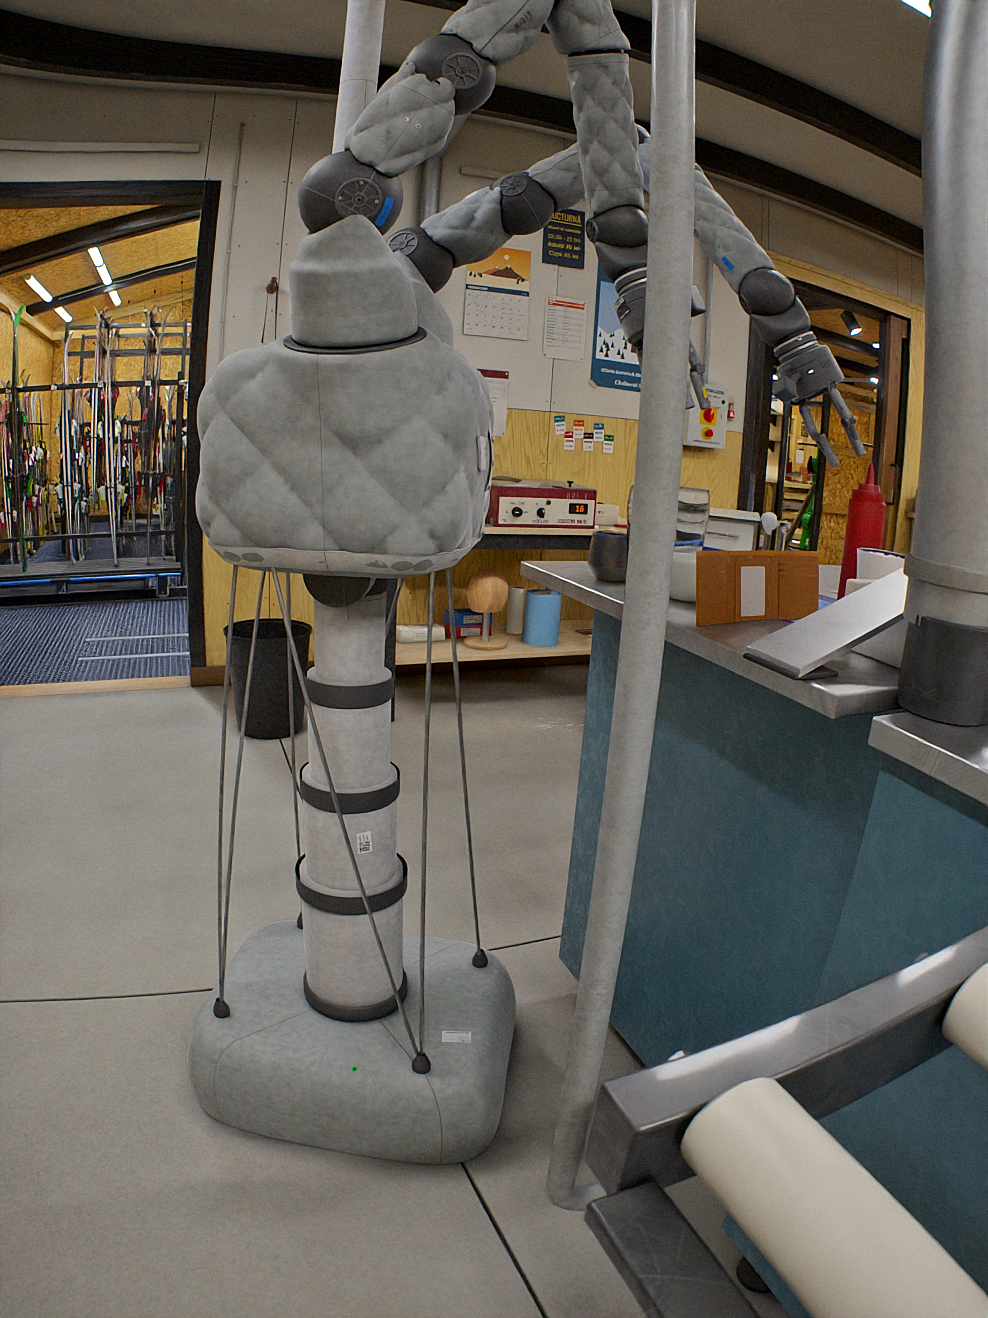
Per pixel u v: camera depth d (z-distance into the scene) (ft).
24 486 14.661
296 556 2.994
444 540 3.004
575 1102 2.184
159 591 16.126
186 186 8.842
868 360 27.914
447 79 2.242
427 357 2.767
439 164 9.748
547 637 10.908
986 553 2.002
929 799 2.044
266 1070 3.580
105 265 19.809
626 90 2.483
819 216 12.489
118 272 21.300
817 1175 0.653
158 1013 4.543
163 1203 3.106
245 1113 3.644
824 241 12.675
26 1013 4.263
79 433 20.527
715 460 13.060
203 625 10.715
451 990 4.261
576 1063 2.147
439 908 6.100
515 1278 2.916
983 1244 1.693
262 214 9.375
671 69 1.411
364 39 2.783
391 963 3.973
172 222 16.622
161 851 6.536
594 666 4.423
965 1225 1.747
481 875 6.625
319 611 3.492
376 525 2.897
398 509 2.894
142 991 4.727
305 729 9.614
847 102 7.649
